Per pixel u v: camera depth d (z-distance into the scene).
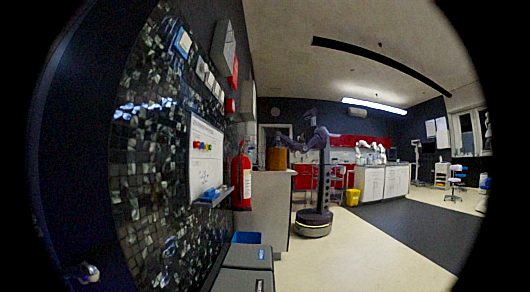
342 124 4.941
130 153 0.240
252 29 1.948
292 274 1.000
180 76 0.414
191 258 0.459
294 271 1.040
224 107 0.999
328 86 3.919
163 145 0.365
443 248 0.506
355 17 1.297
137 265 0.200
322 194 1.844
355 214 2.225
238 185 1.035
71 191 0.186
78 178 0.184
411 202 2.080
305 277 0.937
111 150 0.186
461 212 0.768
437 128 2.531
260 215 1.262
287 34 2.056
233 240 1.078
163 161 0.366
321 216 1.736
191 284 0.406
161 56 0.291
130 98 0.222
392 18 0.974
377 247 1.099
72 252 0.189
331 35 1.877
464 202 0.932
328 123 4.969
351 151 4.891
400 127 4.602
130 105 0.226
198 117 0.566
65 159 0.191
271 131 9.330
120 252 0.172
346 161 4.504
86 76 0.195
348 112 4.915
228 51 0.706
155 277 0.242
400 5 0.670
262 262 0.655
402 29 1.061
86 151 0.182
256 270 0.613
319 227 1.612
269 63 3.066
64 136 0.195
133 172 0.248
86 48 0.208
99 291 0.178
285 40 2.229
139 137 0.267
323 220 1.618
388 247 1.019
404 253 0.804
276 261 1.221
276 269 1.091
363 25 1.396
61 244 0.199
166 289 0.262
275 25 1.850
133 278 0.172
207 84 0.638
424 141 3.237
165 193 0.367
